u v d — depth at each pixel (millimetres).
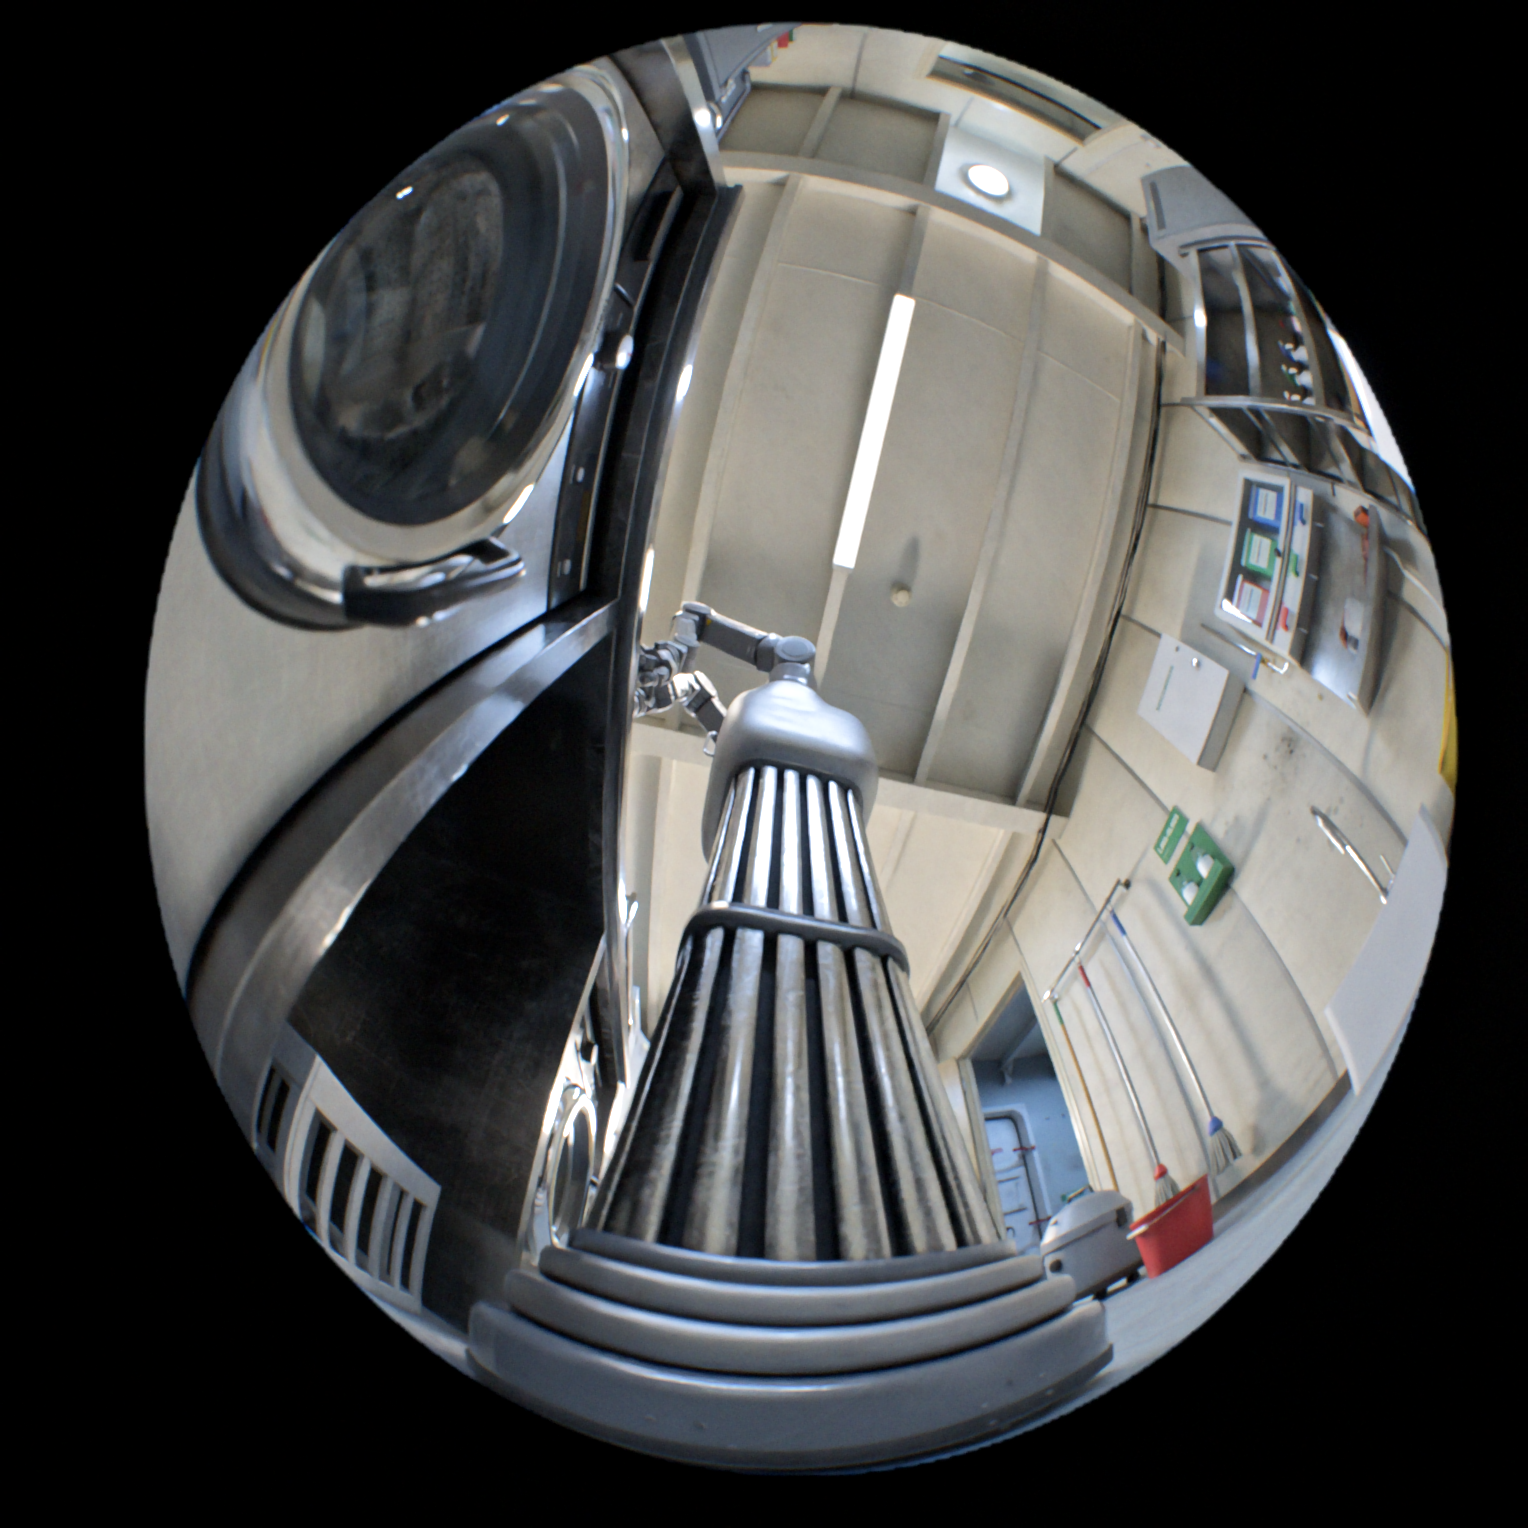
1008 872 2869
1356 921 554
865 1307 190
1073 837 2380
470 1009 628
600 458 542
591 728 725
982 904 2966
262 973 87
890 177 1145
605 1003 994
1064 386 1749
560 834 841
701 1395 90
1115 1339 148
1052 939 2348
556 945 820
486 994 668
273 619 123
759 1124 371
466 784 800
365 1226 176
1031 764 2414
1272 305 435
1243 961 1061
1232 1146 674
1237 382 916
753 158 1092
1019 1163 2918
